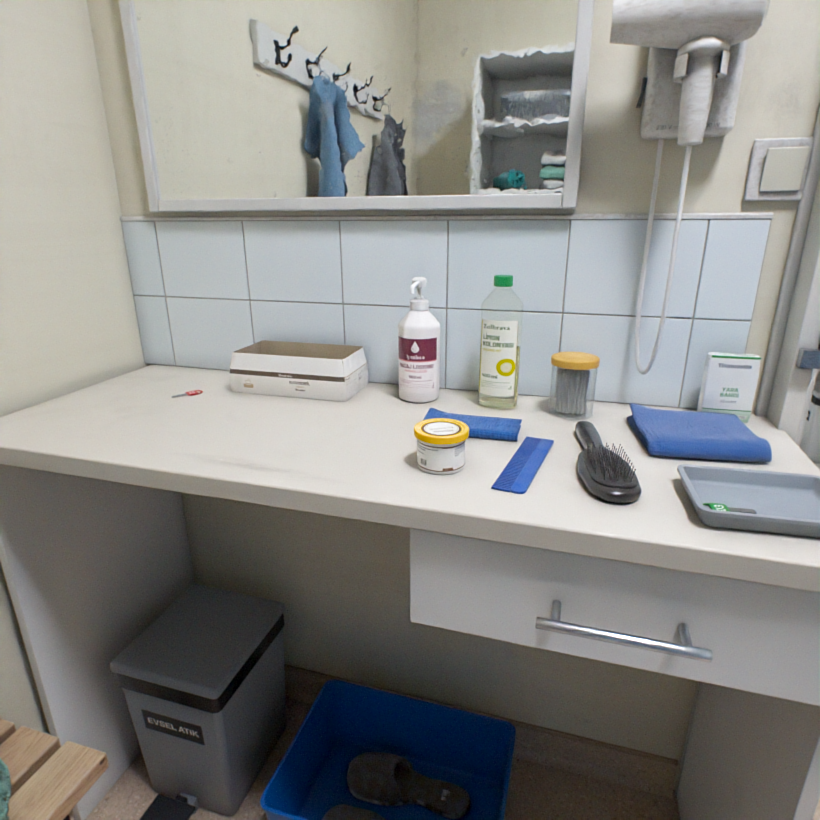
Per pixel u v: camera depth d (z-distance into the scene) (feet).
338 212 3.291
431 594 2.190
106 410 3.080
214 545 4.445
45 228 3.214
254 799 3.846
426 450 2.277
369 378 3.554
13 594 3.114
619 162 2.789
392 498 2.106
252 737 3.833
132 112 3.474
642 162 2.760
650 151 2.736
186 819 3.534
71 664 3.503
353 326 3.472
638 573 1.906
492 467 2.358
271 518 4.183
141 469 2.389
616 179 2.817
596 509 2.019
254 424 2.860
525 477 2.238
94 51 3.417
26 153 3.066
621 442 2.607
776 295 2.772
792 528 1.827
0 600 3.159
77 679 3.558
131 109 3.469
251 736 3.816
